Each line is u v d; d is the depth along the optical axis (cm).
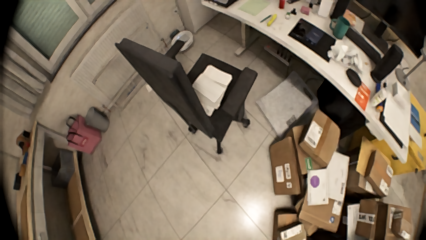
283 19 66.6
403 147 29.8
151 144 134.9
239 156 115.8
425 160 29.0
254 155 113.7
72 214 99.3
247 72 63.4
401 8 26.5
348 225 54.0
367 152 60.7
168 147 130.3
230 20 183.5
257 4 75.3
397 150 30.8
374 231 38.4
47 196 87.7
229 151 118.8
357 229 49.8
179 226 102.7
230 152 118.3
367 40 52.6
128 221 109.4
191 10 154.3
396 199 63.1
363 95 42.9
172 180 118.2
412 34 26.5
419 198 48.8
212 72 93.8
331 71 50.1
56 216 87.0
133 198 117.4
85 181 134.7
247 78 62.2
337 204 68.6
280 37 61.6
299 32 59.7
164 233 101.9
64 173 116.5
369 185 54.4
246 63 149.0
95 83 126.0
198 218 103.1
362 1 46.3
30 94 60.1
